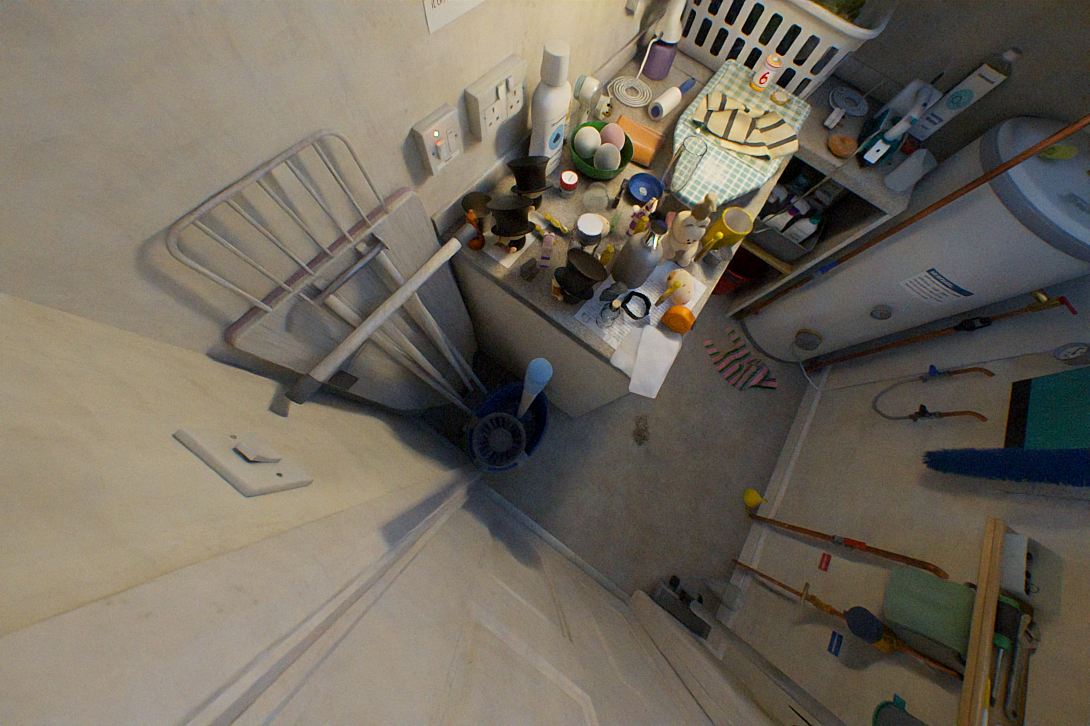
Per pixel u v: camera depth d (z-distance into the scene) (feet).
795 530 4.196
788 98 3.140
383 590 1.106
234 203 1.218
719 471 5.169
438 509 1.774
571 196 2.733
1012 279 3.106
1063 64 3.009
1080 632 2.125
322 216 1.606
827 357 5.884
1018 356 3.375
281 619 0.578
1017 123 3.014
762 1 2.913
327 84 1.281
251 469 0.925
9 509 0.484
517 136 2.611
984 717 2.046
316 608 0.659
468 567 2.009
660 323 2.504
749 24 3.426
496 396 4.371
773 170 2.793
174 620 0.454
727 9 3.097
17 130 0.791
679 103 3.346
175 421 0.936
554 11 2.101
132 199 1.024
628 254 2.228
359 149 1.556
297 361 1.893
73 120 0.848
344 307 1.808
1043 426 2.708
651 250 1.998
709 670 2.857
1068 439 2.524
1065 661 2.108
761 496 5.134
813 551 3.964
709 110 2.909
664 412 5.353
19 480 0.528
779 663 3.525
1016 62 3.141
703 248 2.573
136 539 0.570
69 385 0.783
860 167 3.395
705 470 5.144
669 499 4.933
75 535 0.512
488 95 1.904
